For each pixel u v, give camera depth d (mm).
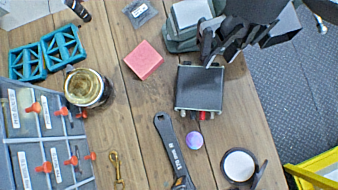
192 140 471
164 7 602
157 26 553
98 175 523
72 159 417
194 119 512
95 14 578
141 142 520
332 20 140
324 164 1137
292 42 1389
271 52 1396
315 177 910
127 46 556
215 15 443
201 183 492
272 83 1371
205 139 502
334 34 1359
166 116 507
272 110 1350
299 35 1387
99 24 573
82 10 531
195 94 476
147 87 536
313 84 1339
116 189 506
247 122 496
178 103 478
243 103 502
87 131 540
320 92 1327
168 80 532
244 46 387
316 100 1325
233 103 505
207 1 449
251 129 493
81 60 562
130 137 525
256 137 489
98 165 526
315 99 1326
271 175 475
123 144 525
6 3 547
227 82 513
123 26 564
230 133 497
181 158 491
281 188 469
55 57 577
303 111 1327
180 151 494
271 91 1366
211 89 473
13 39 602
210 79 476
